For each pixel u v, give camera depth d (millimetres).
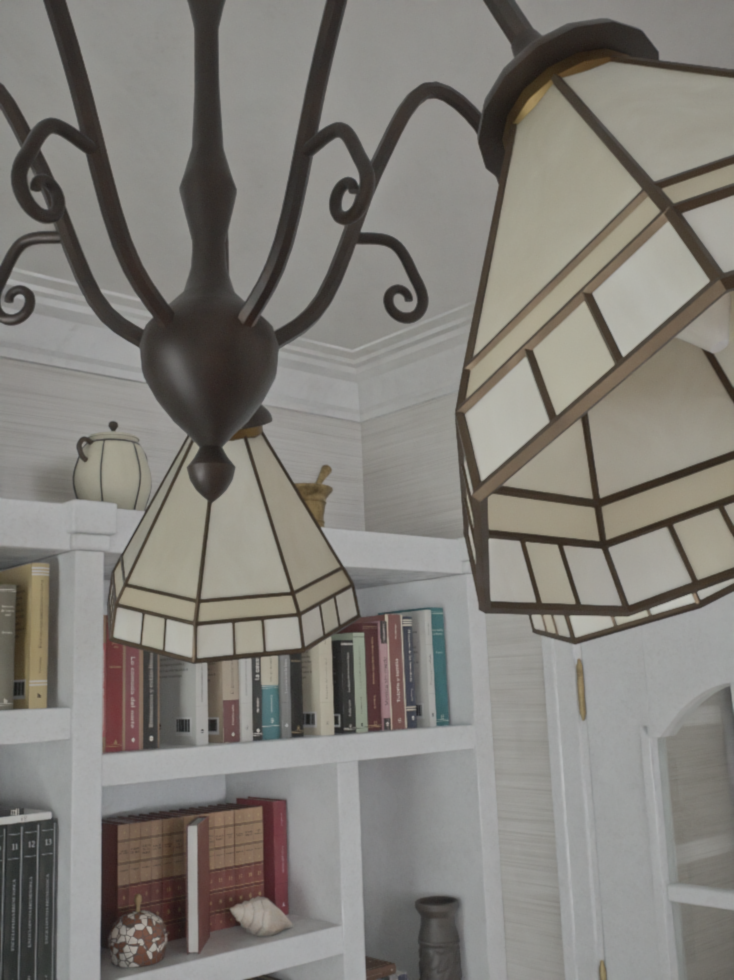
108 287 1884
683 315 220
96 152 486
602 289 244
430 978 1947
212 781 2040
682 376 394
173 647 735
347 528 2392
